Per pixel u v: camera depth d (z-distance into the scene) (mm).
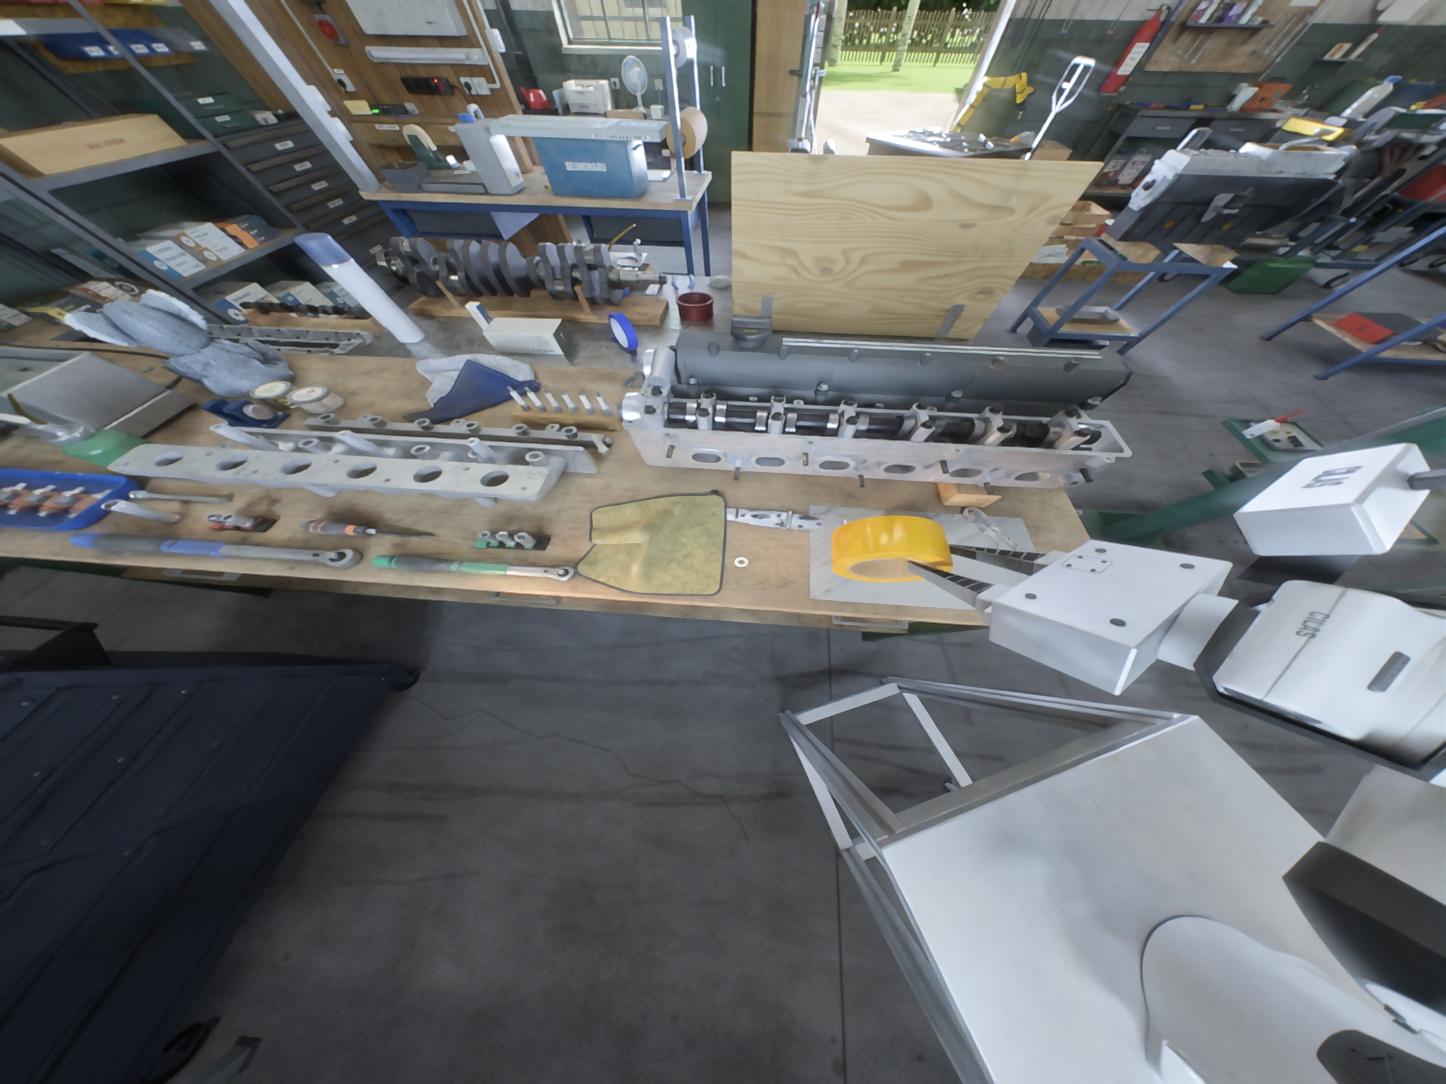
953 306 832
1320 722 131
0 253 1511
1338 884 145
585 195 1572
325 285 2337
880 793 1014
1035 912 307
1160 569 218
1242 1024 243
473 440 466
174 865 671
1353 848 152
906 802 1003
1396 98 2972
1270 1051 229
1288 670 124
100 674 567
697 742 1080
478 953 835
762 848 945
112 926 608
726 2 2693
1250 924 304
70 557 503
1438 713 122
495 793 1006
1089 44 2979
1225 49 2946
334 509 555
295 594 1339
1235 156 1466
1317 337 2493
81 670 553
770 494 581
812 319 892
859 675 1194
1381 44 2880
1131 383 2159
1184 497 1650
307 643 1237
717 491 579
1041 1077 259
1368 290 2935
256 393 666
